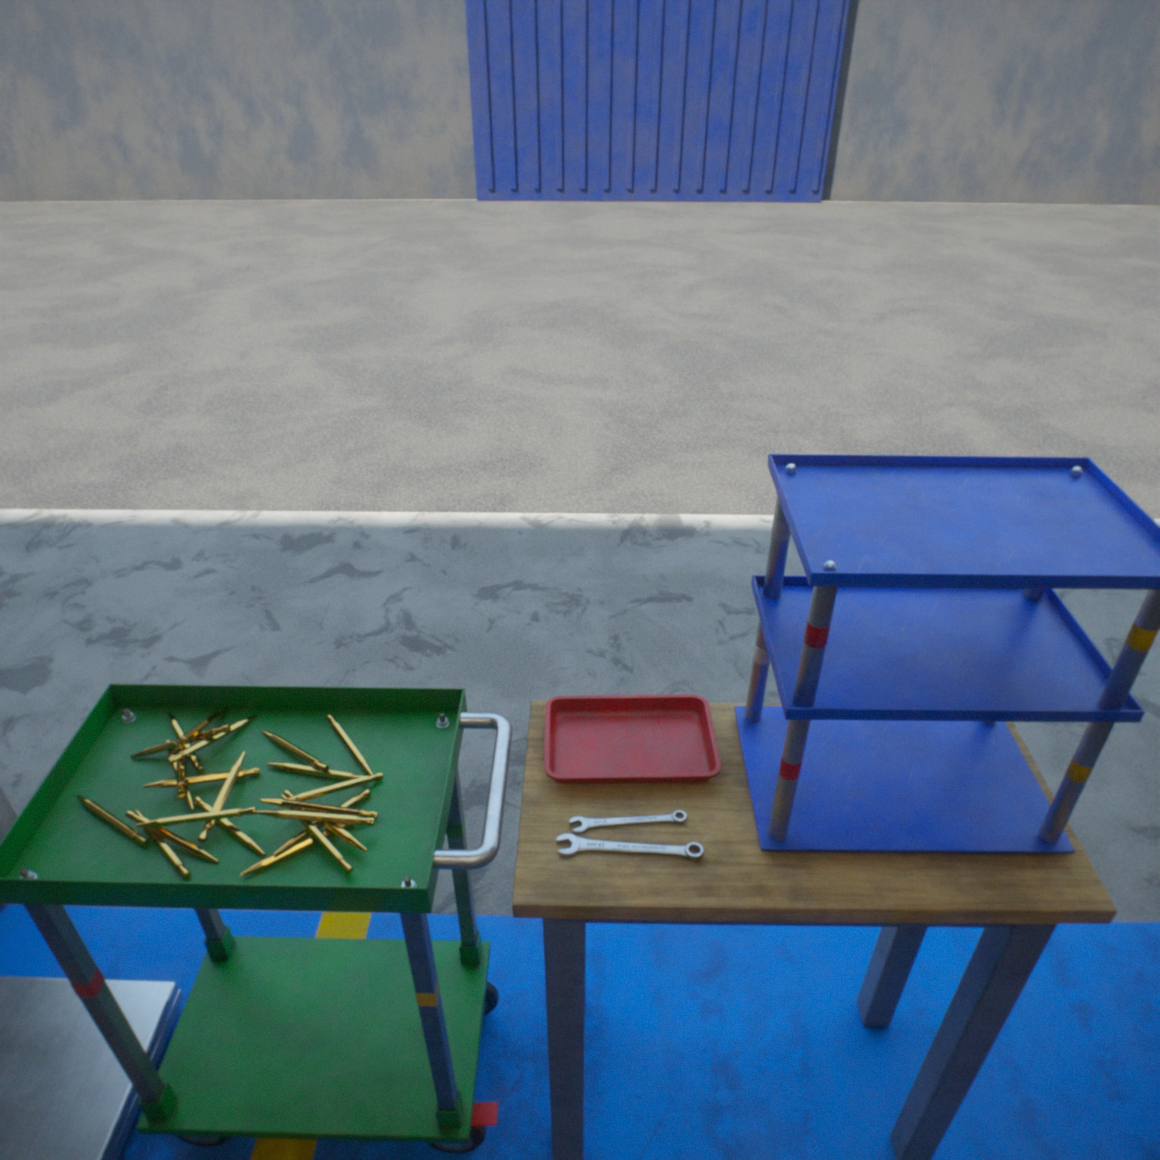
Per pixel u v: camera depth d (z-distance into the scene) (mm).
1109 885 1802
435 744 1168
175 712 1219
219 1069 1352
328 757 1148
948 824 1018
